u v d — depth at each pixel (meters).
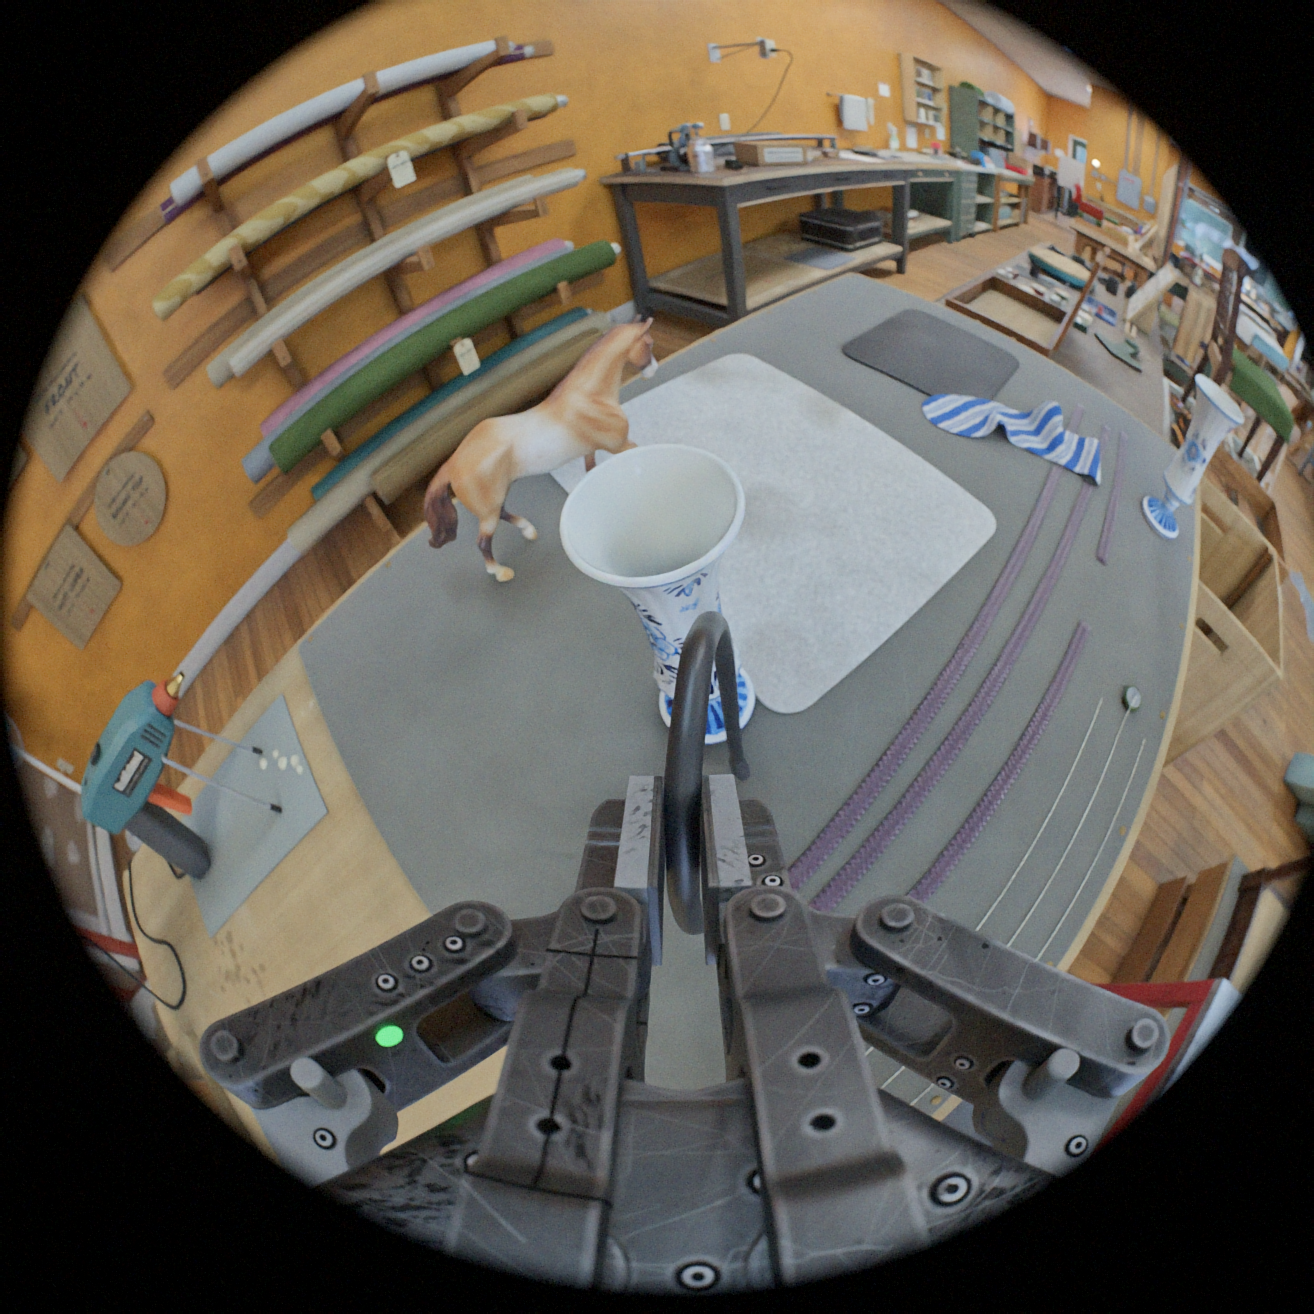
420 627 0.416
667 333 2.342
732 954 0.059
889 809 0.295
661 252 2.293
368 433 1.833
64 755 0.896
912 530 0.405
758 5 1.189
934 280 2.640
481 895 0.292
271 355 1.275
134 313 0.658
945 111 2.593
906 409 0.496
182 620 1.443
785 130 2.091
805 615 0.376
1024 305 0.993
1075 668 0.320
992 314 0.945
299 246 1.076
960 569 0.382
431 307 1.520
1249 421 1.802
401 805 0.331
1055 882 0.240
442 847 0.312
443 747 0.354
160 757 0.222
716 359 0.578
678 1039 0.230
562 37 1.007
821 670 0.351
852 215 2.380
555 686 0.372
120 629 1.142
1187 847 0.784
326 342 1.436
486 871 0.301
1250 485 0.876
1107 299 1.127
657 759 0.335
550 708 0.363
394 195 1.213
